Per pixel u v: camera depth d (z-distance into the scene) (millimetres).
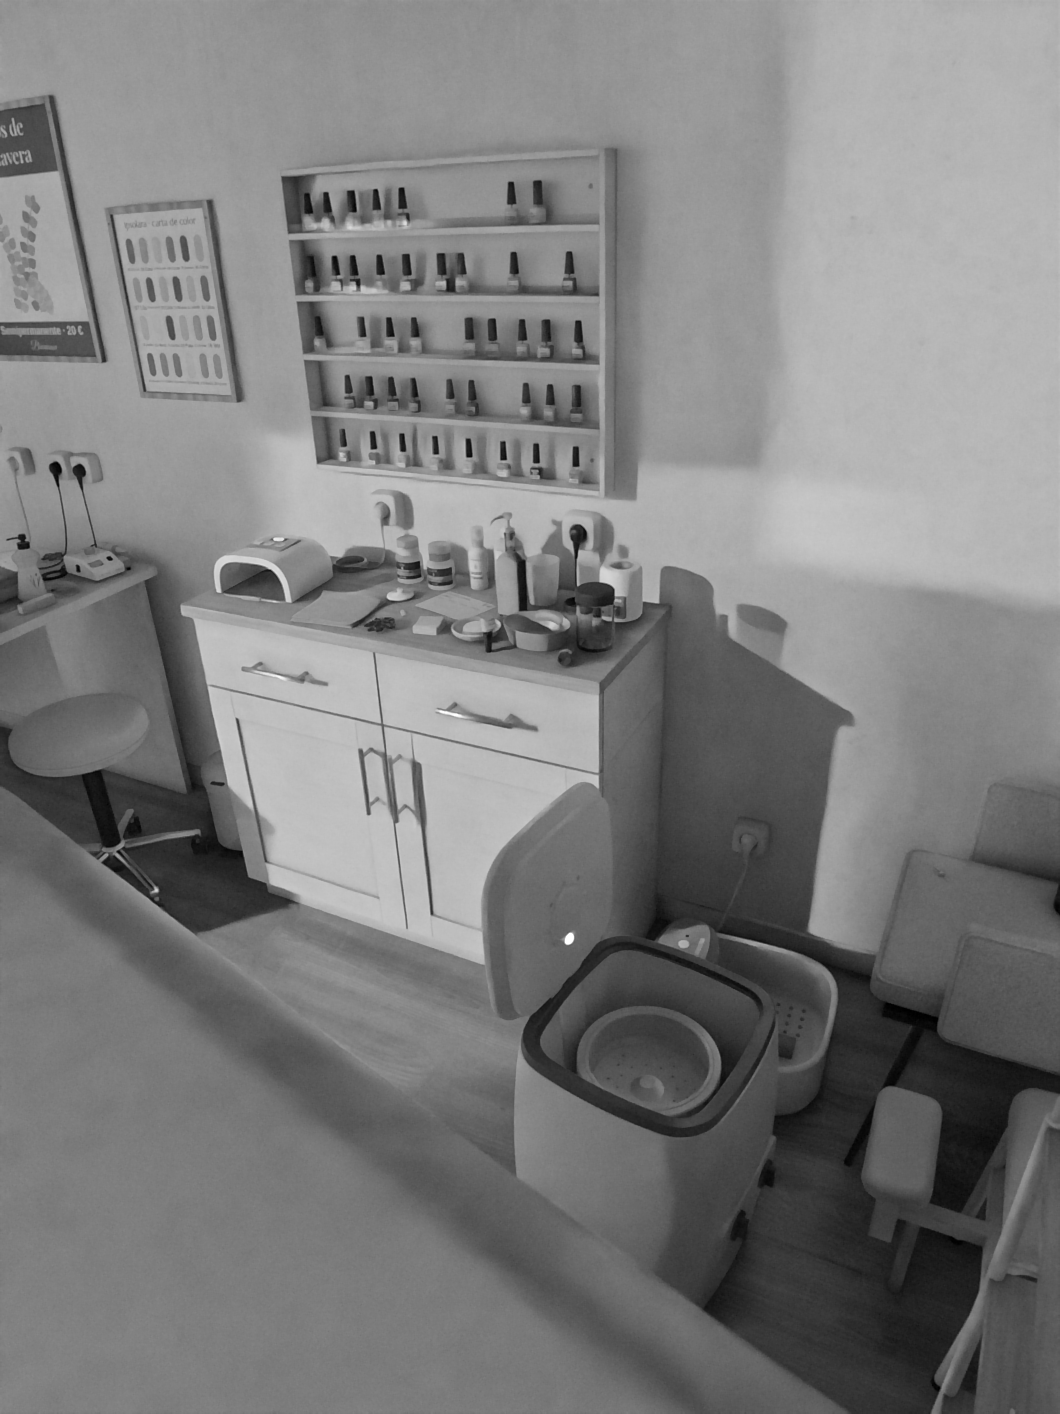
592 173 1722
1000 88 1403
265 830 2394
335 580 2227
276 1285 319
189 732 2987
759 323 1716
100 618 2829
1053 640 1727
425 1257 326
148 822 2891
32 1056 411
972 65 1405
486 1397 285
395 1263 325
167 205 2146
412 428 2133
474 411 2010
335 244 2015
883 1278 1589
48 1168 361
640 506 1979
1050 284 1489
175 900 2557
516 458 2051
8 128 2262
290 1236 335
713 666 2066
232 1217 342
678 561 1995
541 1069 1412
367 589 2167
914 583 1797
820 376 1710
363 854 2263
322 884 2374
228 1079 398
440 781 2043
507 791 1969
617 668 1788
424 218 1902
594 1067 1594
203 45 1949
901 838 2044
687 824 2282
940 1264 1605
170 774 3014
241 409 2332
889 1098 1478
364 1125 380
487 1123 1905
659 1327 309
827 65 1490
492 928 1350
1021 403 1583
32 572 2419
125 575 2613
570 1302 313
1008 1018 1462
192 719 2951
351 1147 368
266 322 2188
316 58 1857
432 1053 2070
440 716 1950
